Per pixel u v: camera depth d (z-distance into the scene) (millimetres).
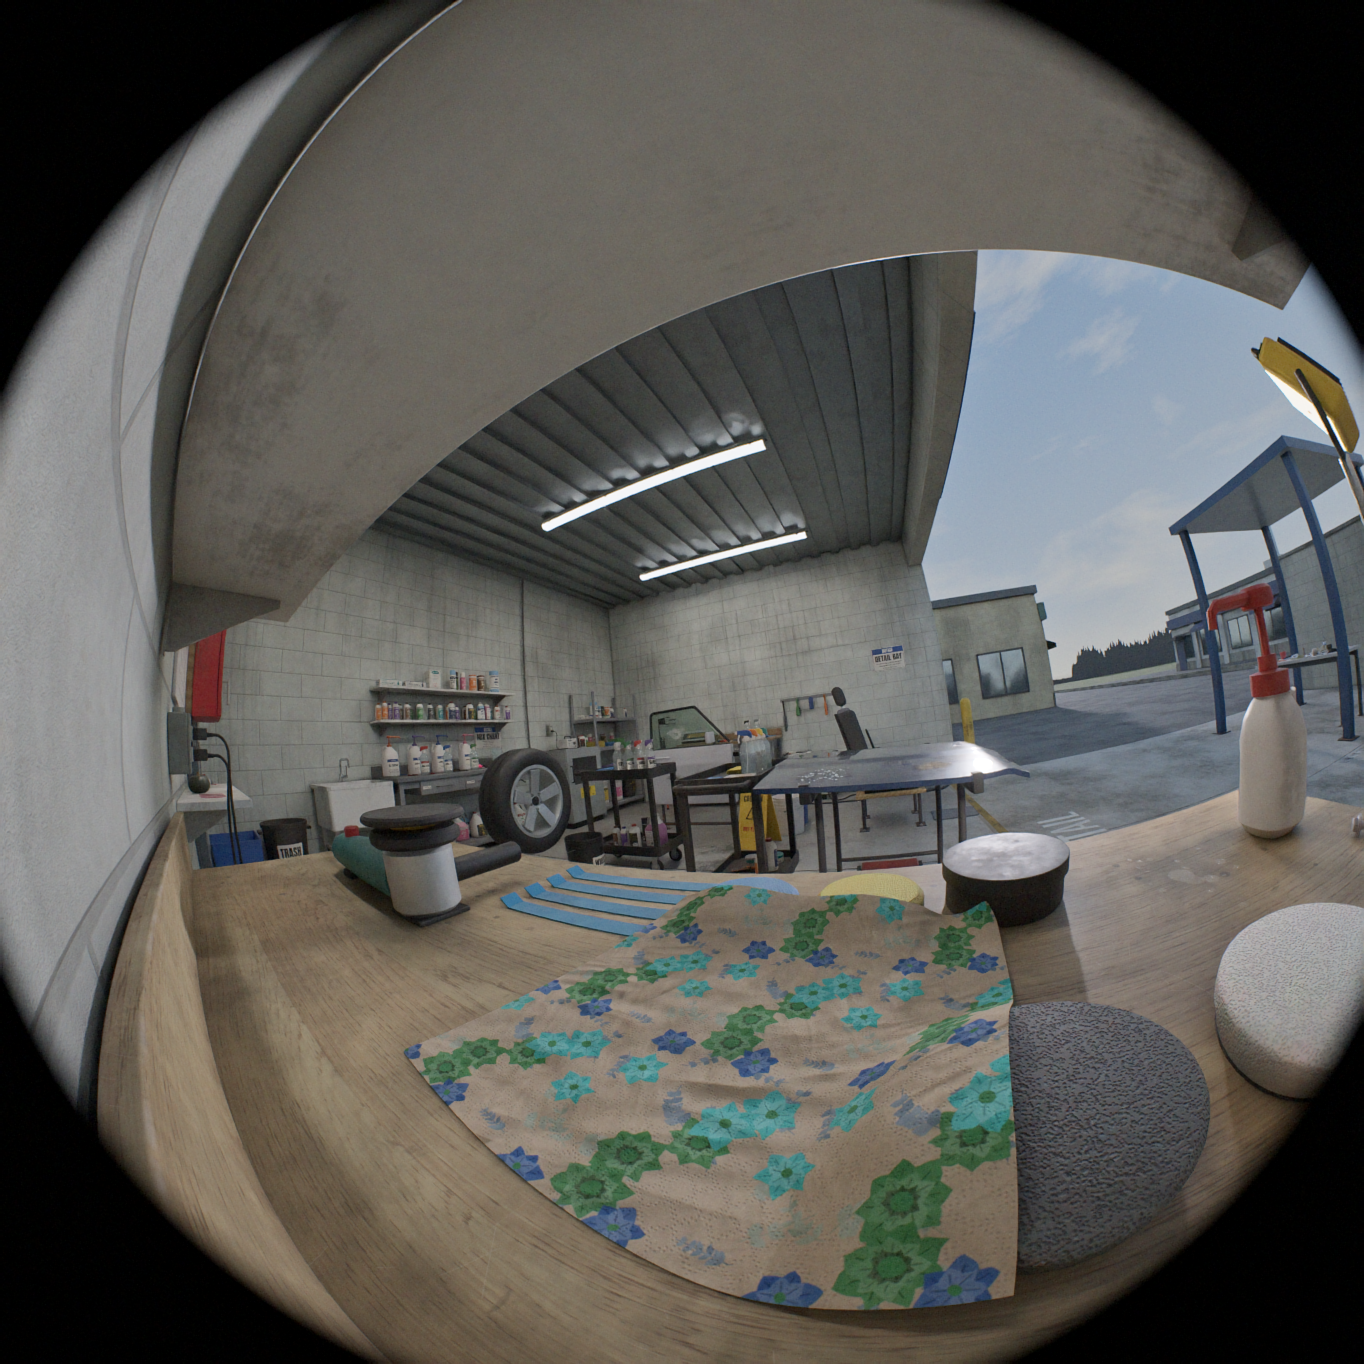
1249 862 104
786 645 5929
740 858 2630
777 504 4311
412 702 3657
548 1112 123
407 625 3687
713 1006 218
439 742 3896
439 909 353
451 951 288
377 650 3336
